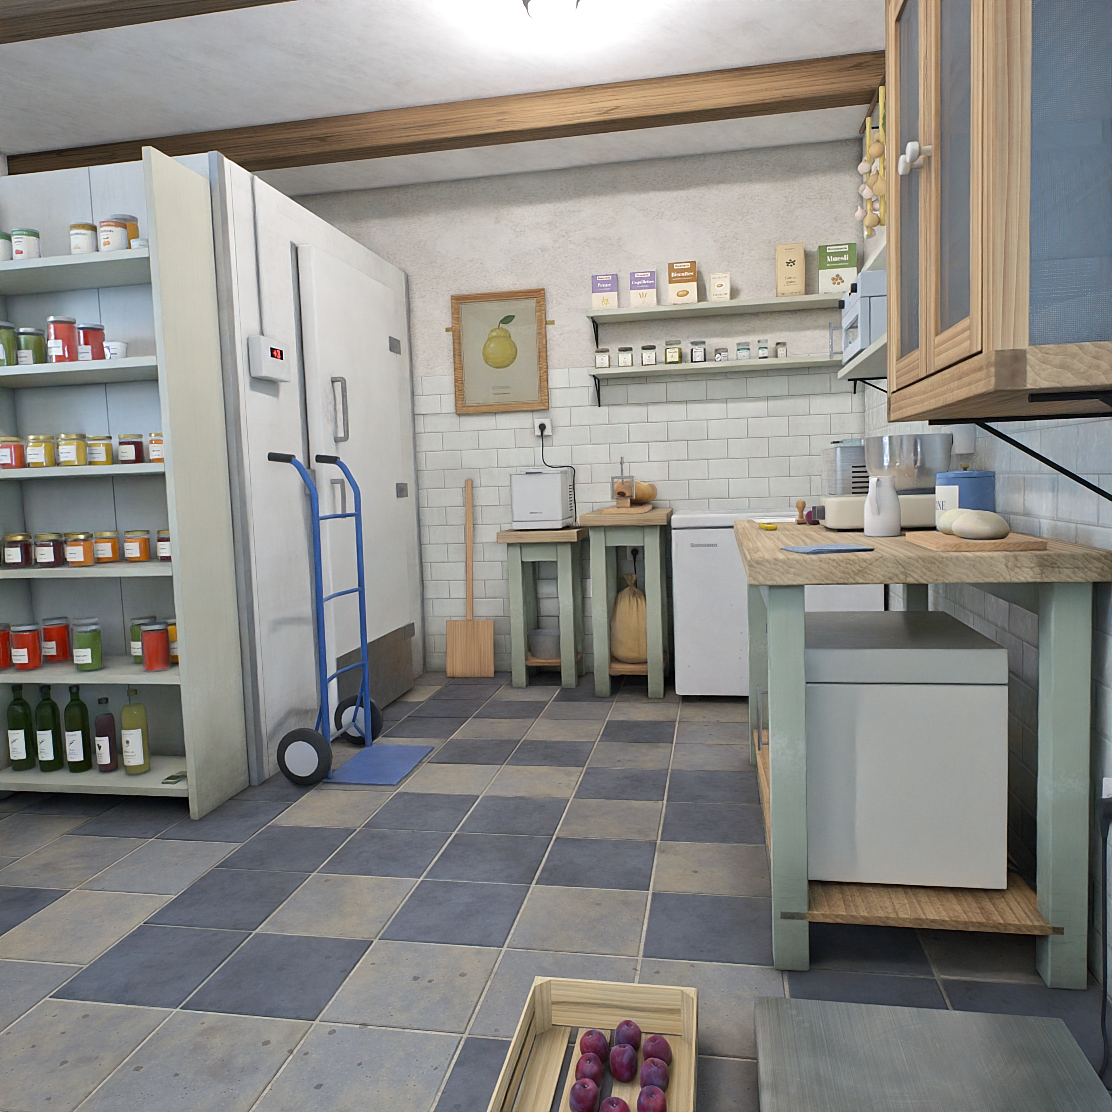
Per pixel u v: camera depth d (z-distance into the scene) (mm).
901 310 1479
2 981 1806
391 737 3465
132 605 2976
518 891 2120
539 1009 1561
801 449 4206
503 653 4573
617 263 4291
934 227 1219
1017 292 968
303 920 2017
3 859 2415
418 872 2244
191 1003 1703
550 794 2767
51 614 3038
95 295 2901
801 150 4089
